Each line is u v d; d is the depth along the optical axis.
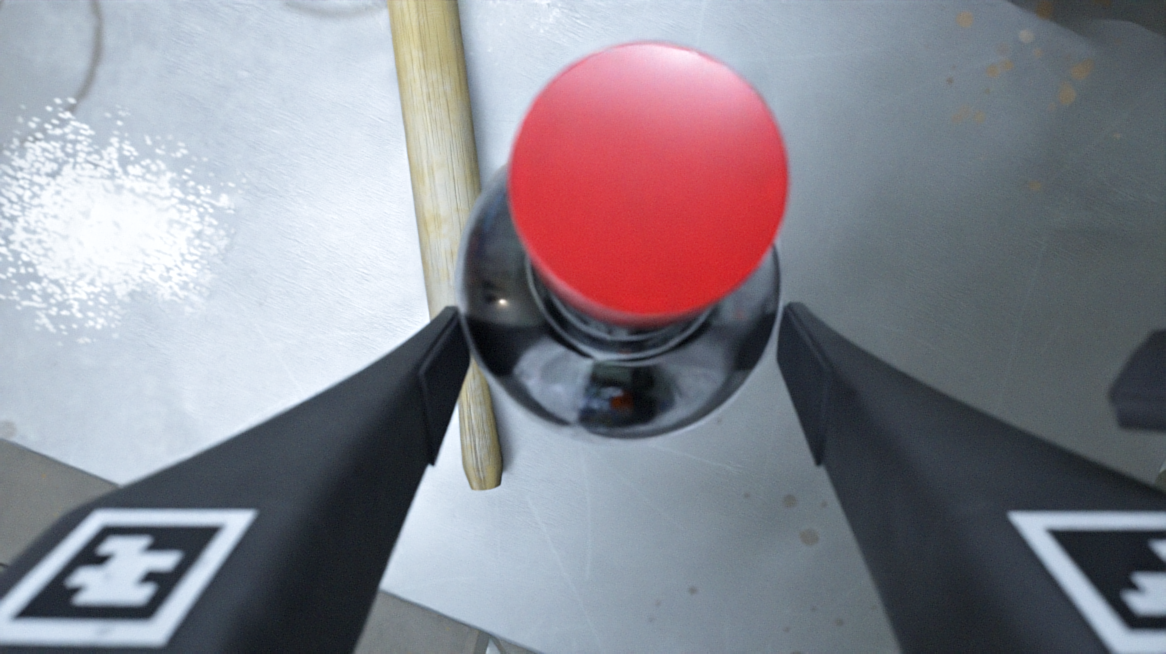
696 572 0.346
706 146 0.076
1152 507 0.076
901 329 0.340
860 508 0.103
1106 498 0.078
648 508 0.344
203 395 0.337
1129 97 0.335
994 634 0.067
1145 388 0.072
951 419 0.096
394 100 0.329
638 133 0.077
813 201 0.336
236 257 0.333
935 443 0.090
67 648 0.063
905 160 0.335
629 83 0.077
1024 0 0.331
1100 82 0.334
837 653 0.350
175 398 0.336
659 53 0.077
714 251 0.075
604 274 0.075
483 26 0.328
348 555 0.088
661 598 0.347
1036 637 0.063
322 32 0.327
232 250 0.333
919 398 0.103
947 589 0.075
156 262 0.332
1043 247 0.339
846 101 0.333
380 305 0.335
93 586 0.069
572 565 0.345
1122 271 0.340
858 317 0.340
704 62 0.077
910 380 0.109
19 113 0.327
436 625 1.228
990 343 0.342
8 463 1.197
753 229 0.076
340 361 0.337
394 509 0.106
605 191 0.076
